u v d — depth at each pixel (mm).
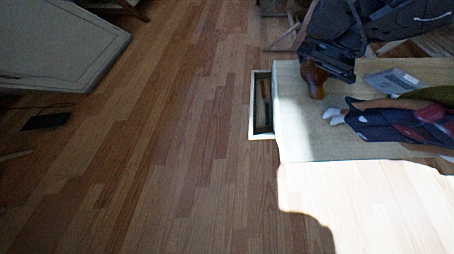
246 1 1462
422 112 110
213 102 807
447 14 110
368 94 319
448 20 114
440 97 115
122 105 787
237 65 967
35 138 683
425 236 517
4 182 585
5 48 542
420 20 122
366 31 155
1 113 749
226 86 869
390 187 598
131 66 946
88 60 800
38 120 687
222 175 611
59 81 681
